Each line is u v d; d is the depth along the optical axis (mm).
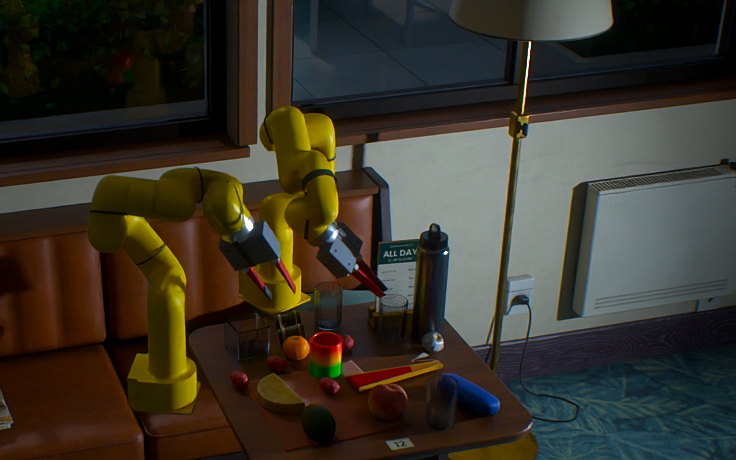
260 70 3681
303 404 2892
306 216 2972
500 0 3273
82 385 3568
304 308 3659
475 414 2890
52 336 3680
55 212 3673
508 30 3277
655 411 4197
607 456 3992
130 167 3681
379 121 3901
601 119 4030
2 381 3595
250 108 3709
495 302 4237
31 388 3560
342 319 3265
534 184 4074
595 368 4426
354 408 2919
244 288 3347
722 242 4242
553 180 4085
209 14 3689
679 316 4436
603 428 4121
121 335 3736
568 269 4251
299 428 2856
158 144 3781
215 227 2753
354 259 3051
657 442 4050
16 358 3700
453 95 3982
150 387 2897
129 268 3668
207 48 3745
